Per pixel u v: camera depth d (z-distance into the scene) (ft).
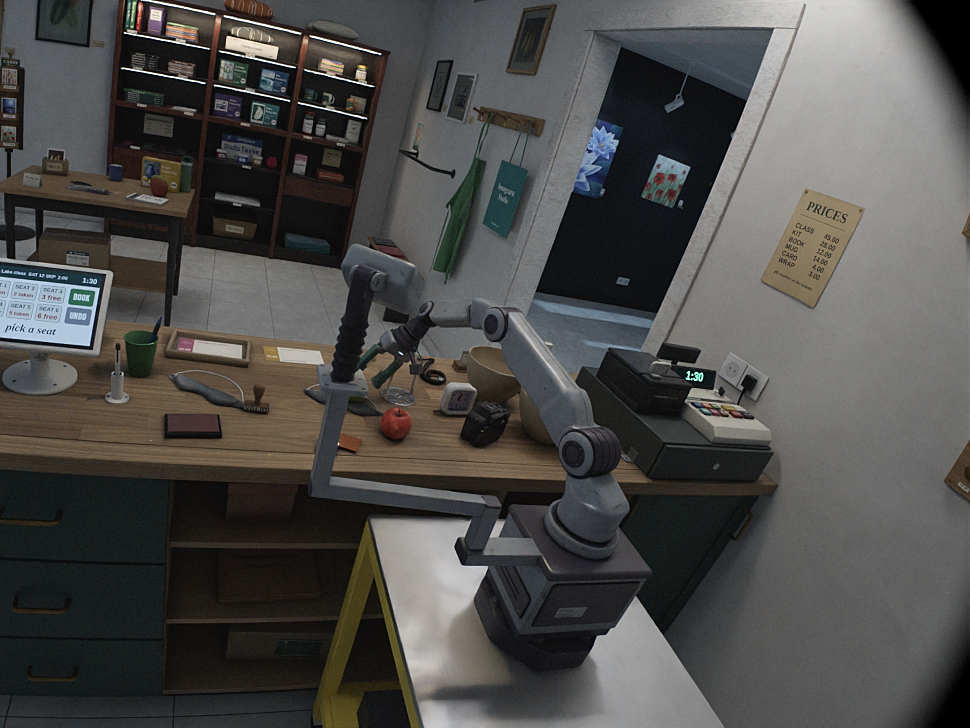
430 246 14.290
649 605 5.719
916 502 3.827
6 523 3.261
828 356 4.675
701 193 21.005
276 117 15.576
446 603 3.332
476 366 4.858
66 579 3.735
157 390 4.003
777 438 5.100
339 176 16.807
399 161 17.522
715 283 5.964
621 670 3.154
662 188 20.450
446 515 4.888
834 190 4.678
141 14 13.533
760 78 5.402
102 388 3.857
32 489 3.325
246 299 13.925
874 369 4.266
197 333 4.790
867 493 4.222
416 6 15.703
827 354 4.685
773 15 5.216
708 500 5.002
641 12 7.221
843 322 4.558
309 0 15.015
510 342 3.374
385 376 4.466
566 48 9.068
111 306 11.816
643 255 21.806
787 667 4.671
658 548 5.217
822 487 4.614
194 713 4.901
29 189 9.565
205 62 15.128
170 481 3.610
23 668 4.084
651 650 3.338
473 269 11.787
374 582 5.126
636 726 2.828
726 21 5.825
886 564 3.987
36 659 4.063
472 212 12.089
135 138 15.668
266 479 3.577
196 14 14.463
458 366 5.504
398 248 16.473
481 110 11.932
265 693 5.258
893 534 3.970
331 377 2.234
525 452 4.464
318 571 5.098
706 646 5.567
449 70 13.972
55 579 3.713
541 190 9.442
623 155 19.509
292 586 4.784
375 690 4.802
